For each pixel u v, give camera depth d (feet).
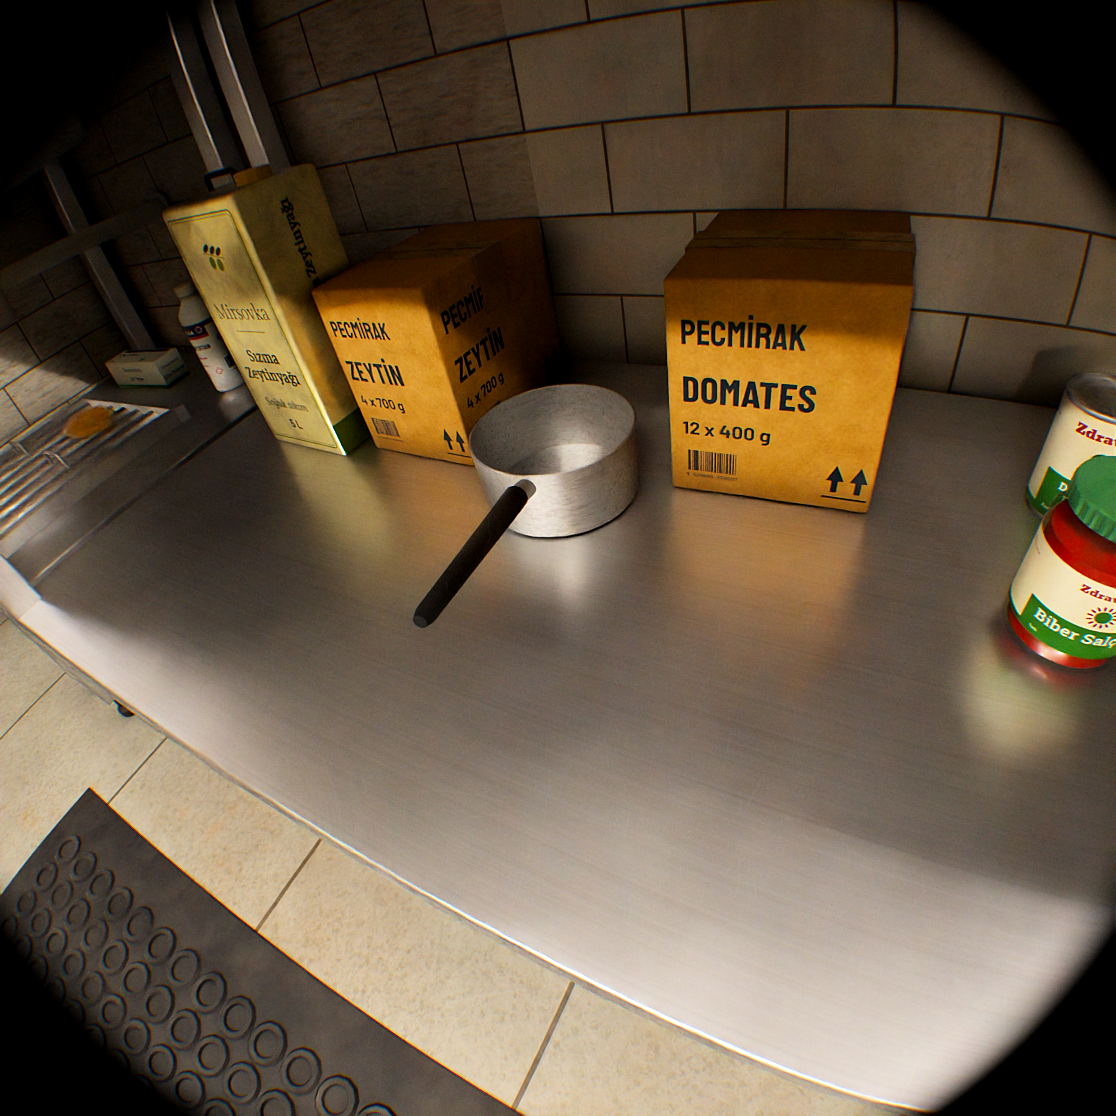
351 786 1.295
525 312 2.181
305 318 2.039
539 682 1.416
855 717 1.210
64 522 2.587
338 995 1.580
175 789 2.187
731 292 1.376
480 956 1.618
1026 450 1.715
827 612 1.419
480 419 1.898
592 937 0.998
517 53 1.939
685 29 1.674
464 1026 1.488
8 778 2.334
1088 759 1.032
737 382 1.526
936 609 1.364
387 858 1.162
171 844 2.013
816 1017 0.844
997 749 1.094
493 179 2.328
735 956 0.935
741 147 1.857
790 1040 0.828
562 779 1.228
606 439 2.048
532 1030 1.459
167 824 2.076
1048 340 1.791
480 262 1.891
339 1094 1.372
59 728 2.513
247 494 2.301
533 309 2.223
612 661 1.424
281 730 1.438
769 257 1.430
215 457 2.596
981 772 1.070
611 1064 1.372
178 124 2.787
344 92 2.313
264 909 1.800
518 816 1.185
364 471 2.265
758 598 1.488
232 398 3.245
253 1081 1.398
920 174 1.665
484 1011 1.510
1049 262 1.638
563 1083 1.355
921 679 1.242
